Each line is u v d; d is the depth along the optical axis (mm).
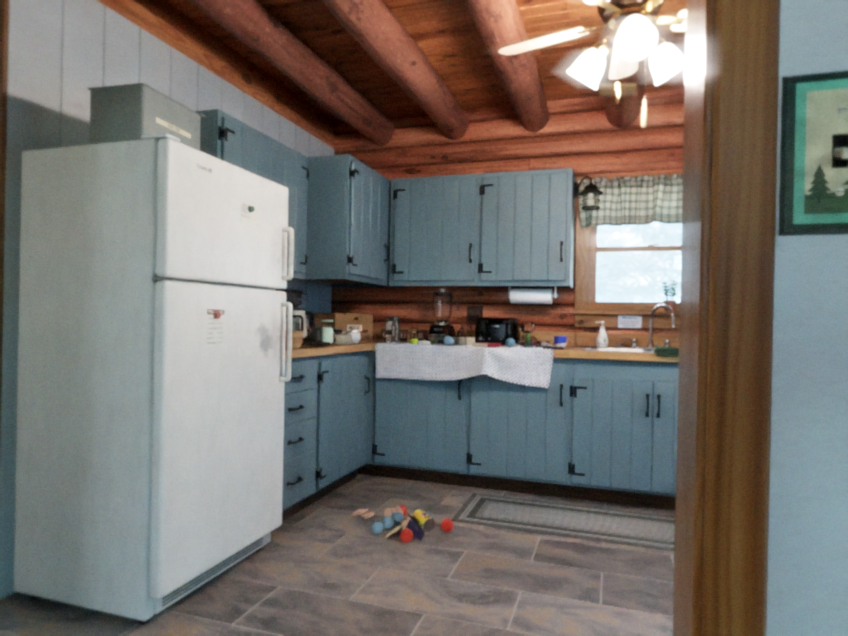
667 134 3847
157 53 2826
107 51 2550
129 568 1970
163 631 1950
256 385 2432
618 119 3789
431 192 4016
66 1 2356
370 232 3809
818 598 426
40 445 2102
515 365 3468
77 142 2417
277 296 2570
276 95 3835
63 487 2066
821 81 422
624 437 3336
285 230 2591
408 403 3755
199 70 3111
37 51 2243
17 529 2137
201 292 2096
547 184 3765
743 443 426
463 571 2464
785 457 433
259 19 2779
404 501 3393
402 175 4435
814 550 427
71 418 2055
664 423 3269
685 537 503
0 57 2118
